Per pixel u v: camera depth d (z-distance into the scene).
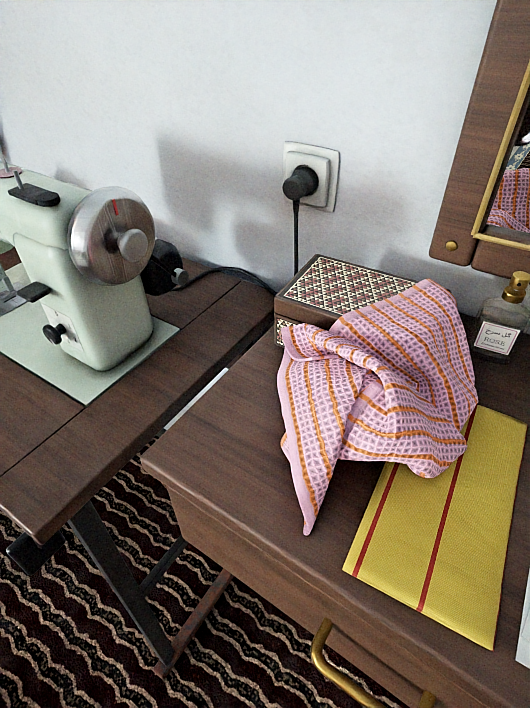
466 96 0.451
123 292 0.561
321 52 0.505
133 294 0.576
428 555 0.356
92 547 0.581
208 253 0.812
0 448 0.524
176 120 0.677
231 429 0.459
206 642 1.036
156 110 0.688
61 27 0.702
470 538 0.366
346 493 0.403
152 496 1.307
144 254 0.474
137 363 0.621
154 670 0.977
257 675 0.988
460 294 0.577
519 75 0.398
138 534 1.226
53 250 0.475
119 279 0.482
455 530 0.371
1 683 0.996
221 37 0.562
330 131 0.550
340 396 0.373
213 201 0.730
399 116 0.496
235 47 0.559
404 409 0.358
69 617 1.084
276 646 1.026
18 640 1.054
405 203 0.549
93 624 1.071
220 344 0.646
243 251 0.757
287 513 0.391
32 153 0.948
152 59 0.639
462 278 0.563
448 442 0.394
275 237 0.699
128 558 1.180
